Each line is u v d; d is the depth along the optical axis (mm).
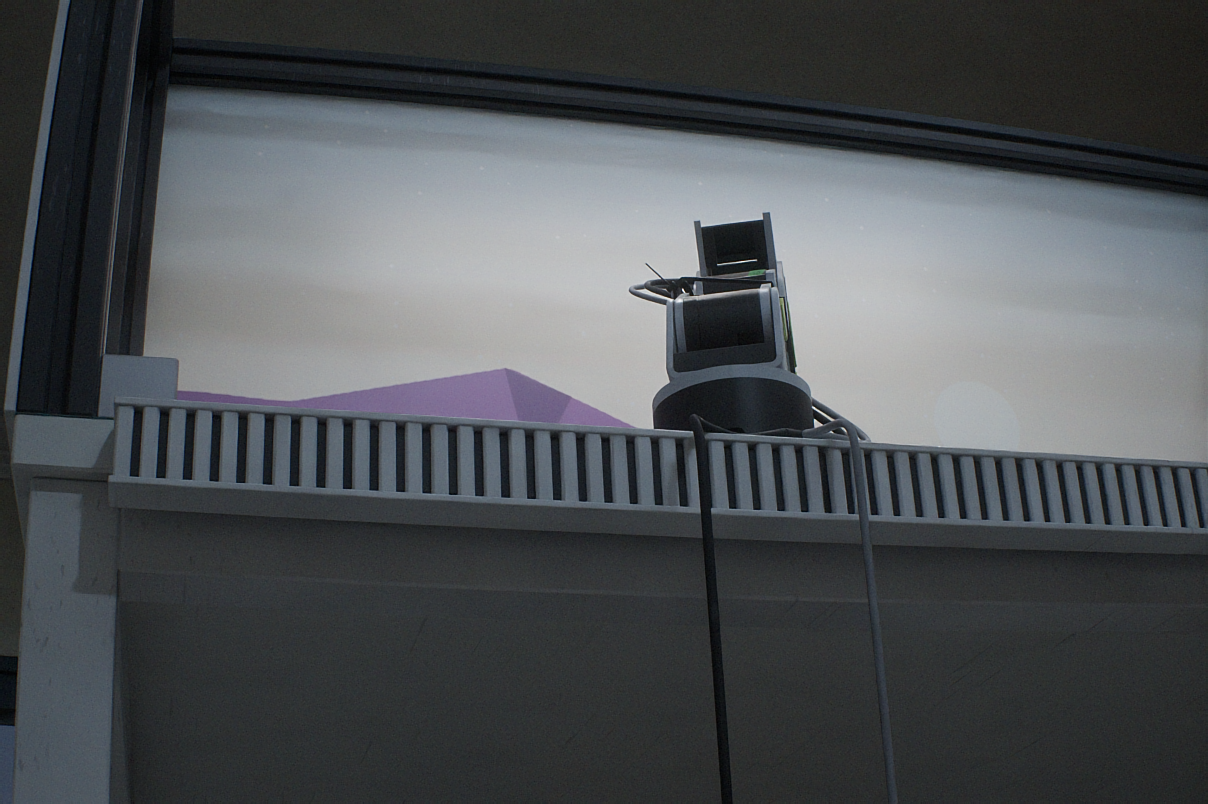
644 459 850
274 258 1882
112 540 808
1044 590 921
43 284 843
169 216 1873
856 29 3600
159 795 1415
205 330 1826
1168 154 2232
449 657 1091
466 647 1074
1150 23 3591
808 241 2066
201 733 1237
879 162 2146
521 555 857
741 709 1235
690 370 1015
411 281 1912
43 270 847
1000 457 903
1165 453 2068
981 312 2086
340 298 1881
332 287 1885
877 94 3818
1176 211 2245
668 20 3550
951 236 2125
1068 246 2167
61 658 777
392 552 841
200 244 1868
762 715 1253
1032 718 1319
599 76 2046
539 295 1944
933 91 3813
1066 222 2184
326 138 1964
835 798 1527
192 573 812
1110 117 3920
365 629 1035
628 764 1365
